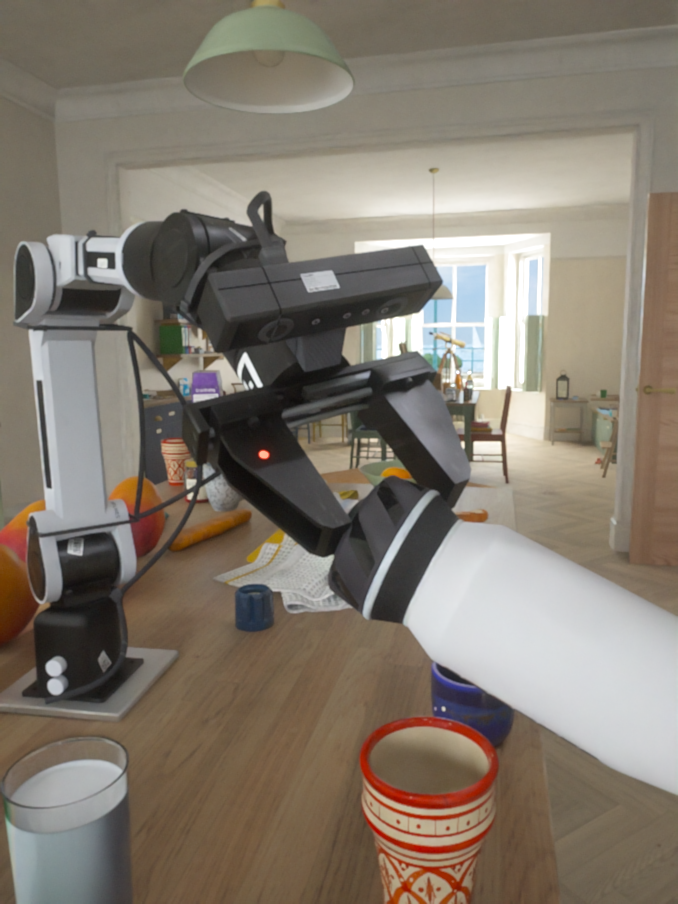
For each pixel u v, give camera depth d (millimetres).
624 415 4051
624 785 1969
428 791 432
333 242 9178
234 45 1078
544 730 2253
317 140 4192
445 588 304
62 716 658
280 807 527
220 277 307
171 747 608
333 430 9547
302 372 373
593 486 6059
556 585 298
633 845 1734
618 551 4170
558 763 2076
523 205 8237
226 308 302
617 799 1909
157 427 5159
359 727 636
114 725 644
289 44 1079
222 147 4323
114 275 523
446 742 428
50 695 677
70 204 4627
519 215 8570
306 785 553
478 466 7116
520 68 3879
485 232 8743
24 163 4287
